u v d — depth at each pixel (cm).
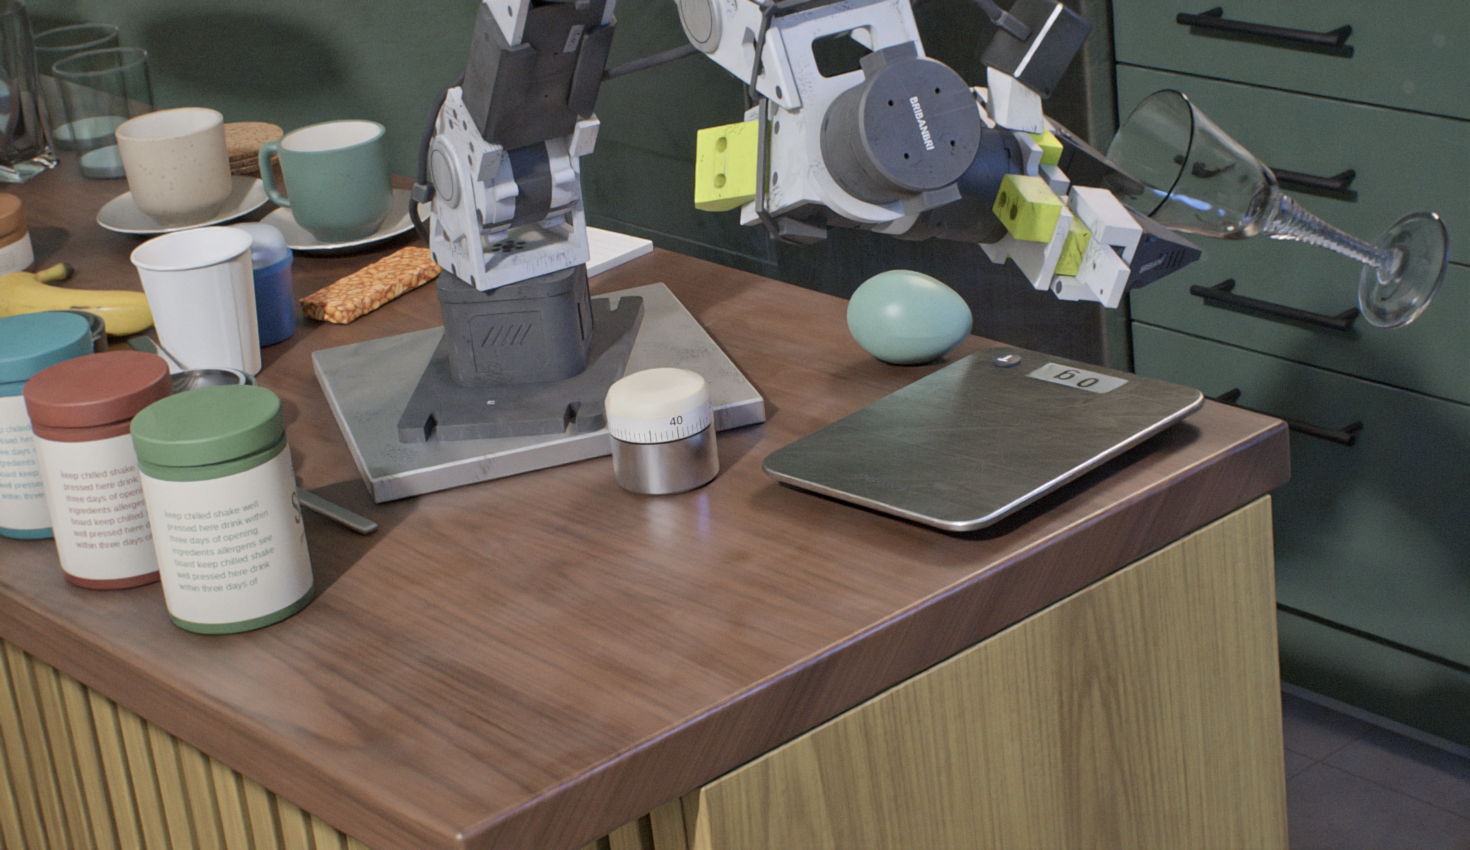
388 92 378.1
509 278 180.4
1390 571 305.6
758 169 140.0
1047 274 141.1
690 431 169.6
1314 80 291.4
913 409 174.1
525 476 176.1
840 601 155.3
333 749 146.4
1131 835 170.0
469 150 174.4
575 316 182.3
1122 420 169.0
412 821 139.9
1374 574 307.4
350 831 145.4
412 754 144.9
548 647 154.2
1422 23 279.3
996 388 175.7
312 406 191.0
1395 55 282.9
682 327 192.0
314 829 182.8
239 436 156.3
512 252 182.8
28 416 165.8
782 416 180.3
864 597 155.4
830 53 340.0
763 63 136.8
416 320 204.2
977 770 159.9
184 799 197.4
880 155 132.0
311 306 206.1
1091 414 170.3
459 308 181.4
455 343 182.7
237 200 232.9
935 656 155.6
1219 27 292.7
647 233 385.1
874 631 152.2
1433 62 279.8
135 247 226.9
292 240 221.8
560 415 177.2
